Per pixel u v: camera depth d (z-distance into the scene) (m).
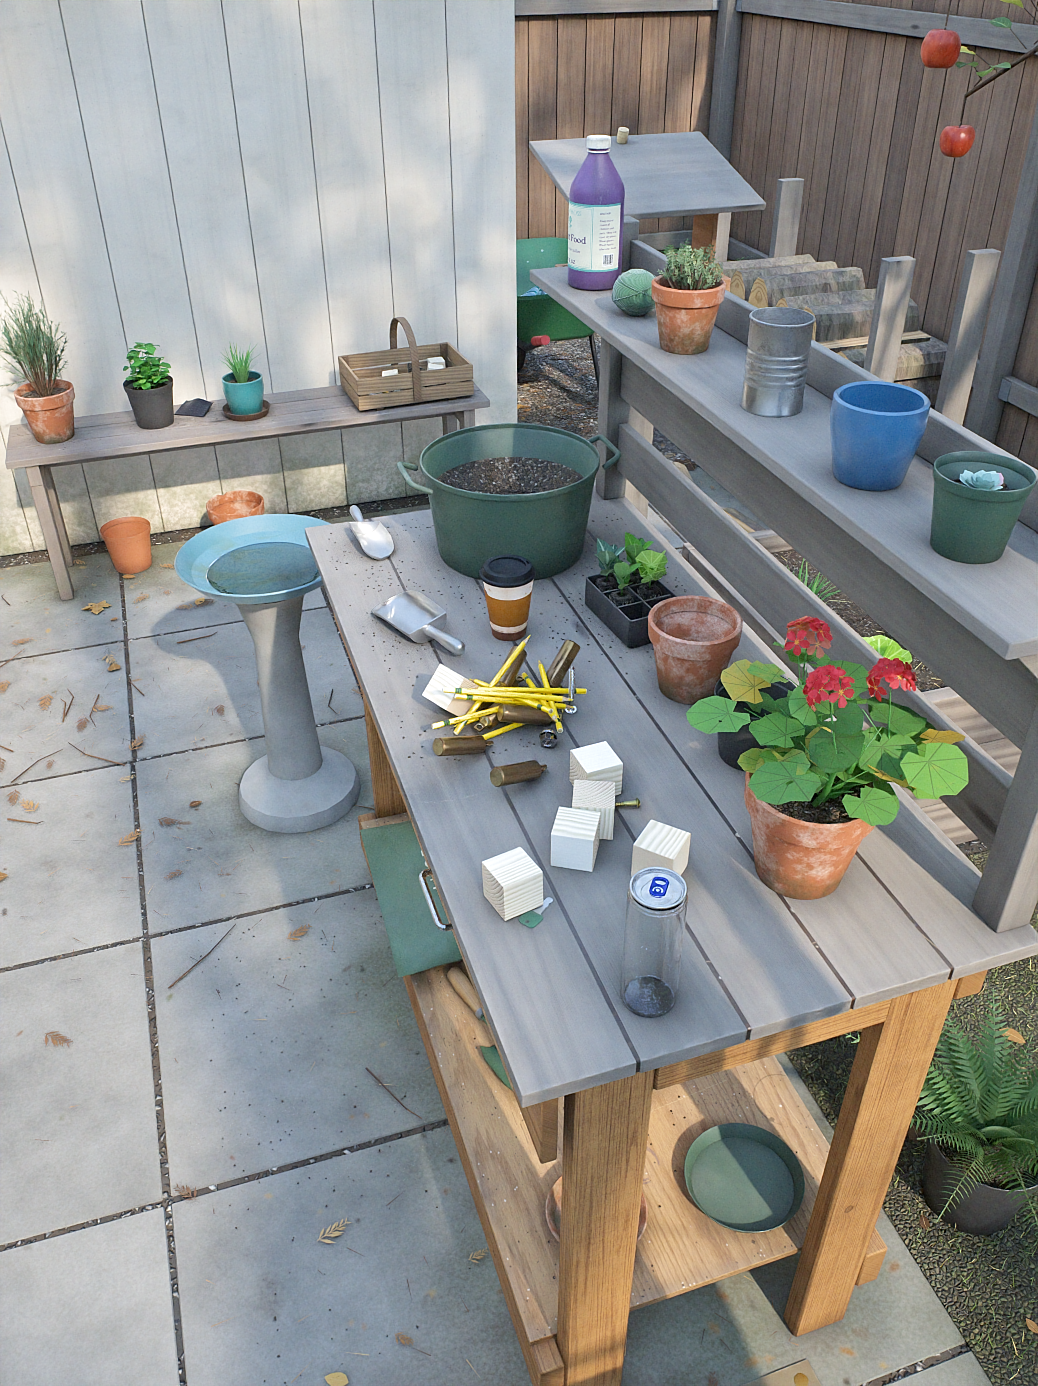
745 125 5.683
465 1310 1.727
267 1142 1.968
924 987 1.179
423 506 4.065
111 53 3.090
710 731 1.143
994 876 1.201
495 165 3.584
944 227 4.429
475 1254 1.795
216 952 2.331
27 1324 1.708
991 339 4.170
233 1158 1.942
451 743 1.437
